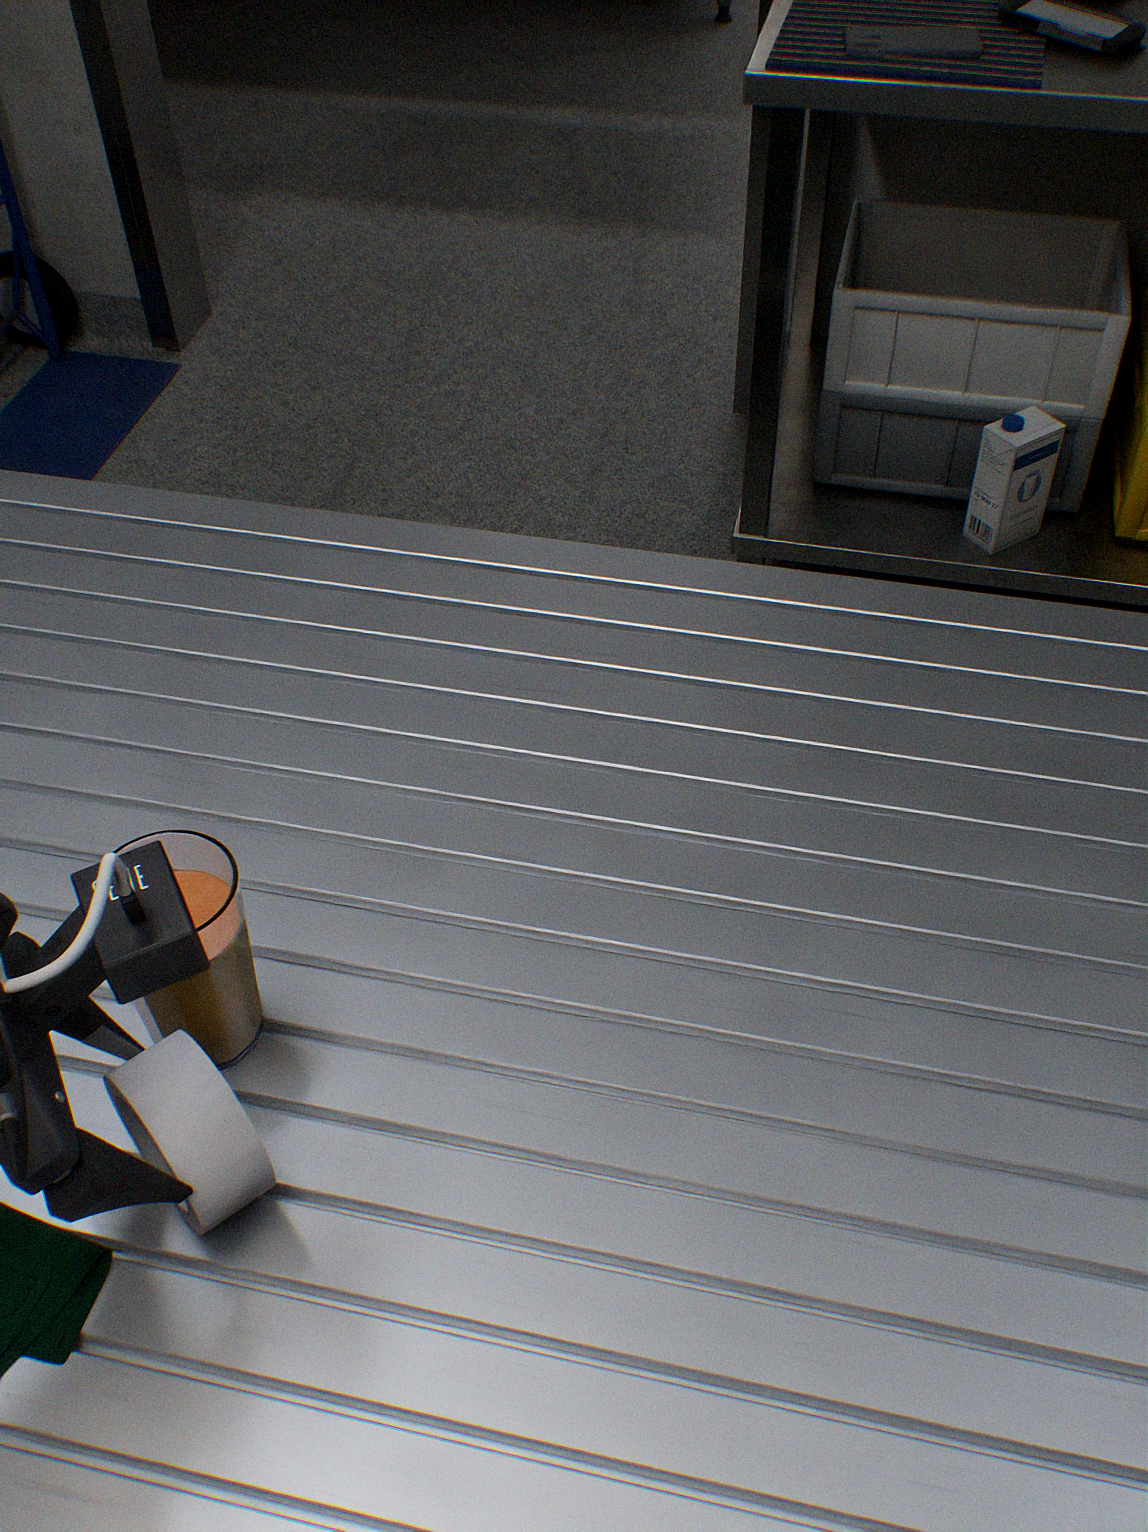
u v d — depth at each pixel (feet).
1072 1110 3.025
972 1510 2.496
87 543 4.443
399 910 3.453
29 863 3.555
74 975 2.351
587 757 3.765
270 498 8.770
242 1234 2.874
